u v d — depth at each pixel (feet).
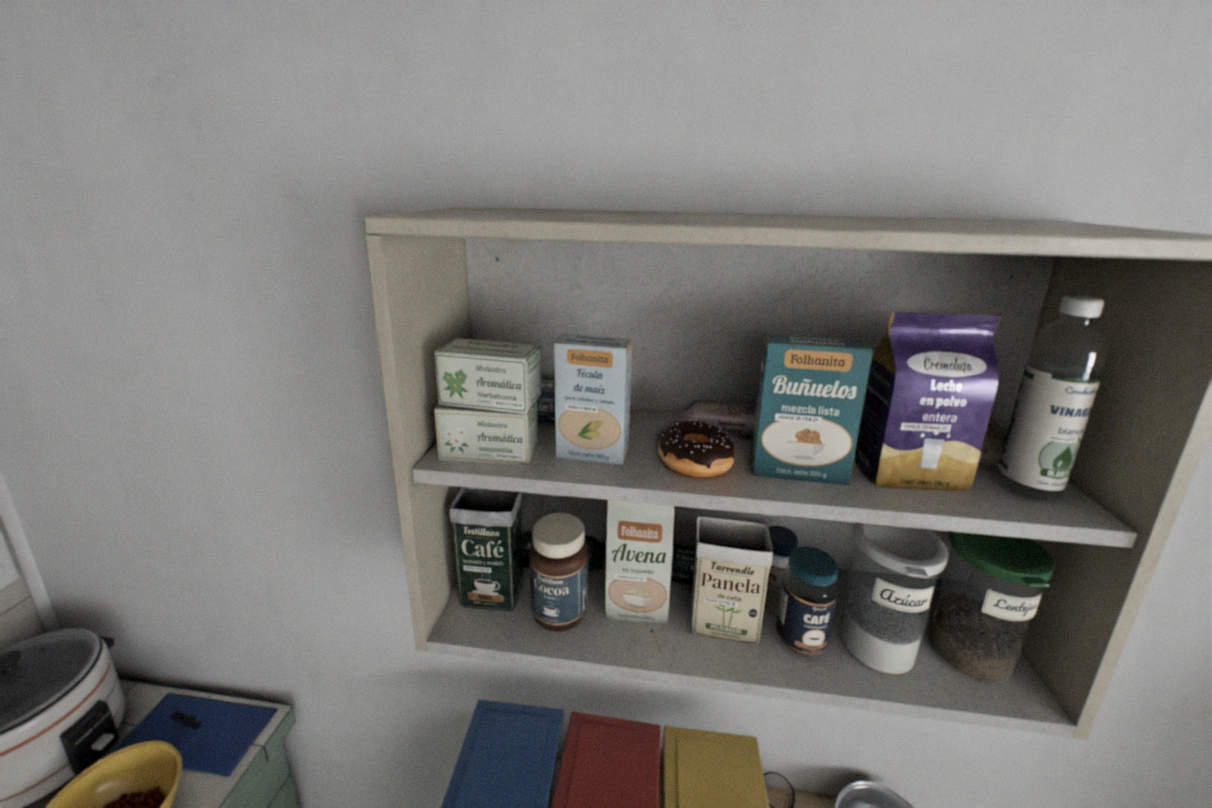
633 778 2.764
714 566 2.307
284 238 2.777
